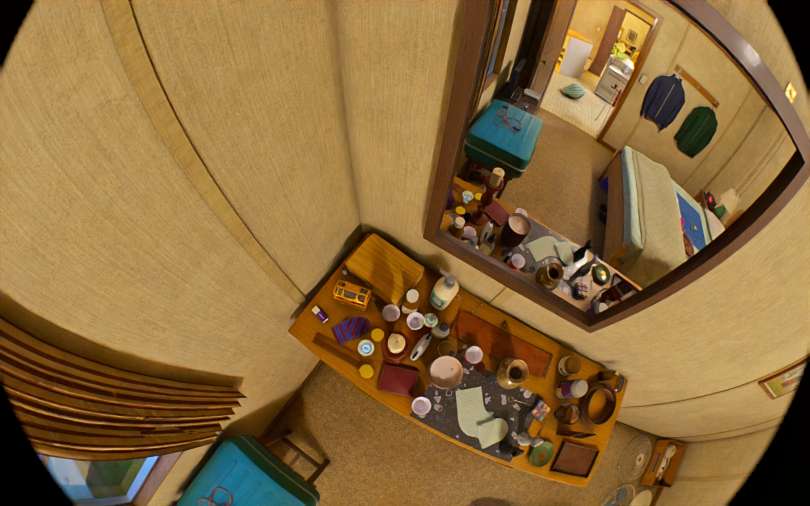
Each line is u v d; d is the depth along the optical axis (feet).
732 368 0.845
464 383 2.424
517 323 2.787
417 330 2.743
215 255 1.494
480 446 2.023
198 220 1.261
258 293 2.121
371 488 3.426
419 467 3.735
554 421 2.105
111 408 0.631
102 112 0.497
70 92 0.307
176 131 0.887
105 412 0.557
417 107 1.601
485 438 2.038
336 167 2.324
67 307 0.492
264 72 1.182
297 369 3.873
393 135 1.917
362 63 1.548
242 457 2.049
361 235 3.622
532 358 2.524
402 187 2.333
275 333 2.705
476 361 2.441
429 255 2.960
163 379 1.246
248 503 1.644
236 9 0.799
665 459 2.461
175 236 1.139
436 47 1.209
